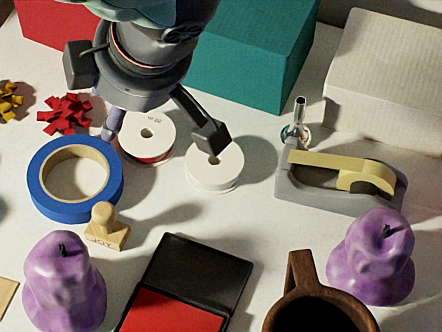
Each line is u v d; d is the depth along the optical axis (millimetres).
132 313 1032
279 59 1091
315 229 1105
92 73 780
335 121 1166
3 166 1149
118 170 1117
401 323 1042
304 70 1232
